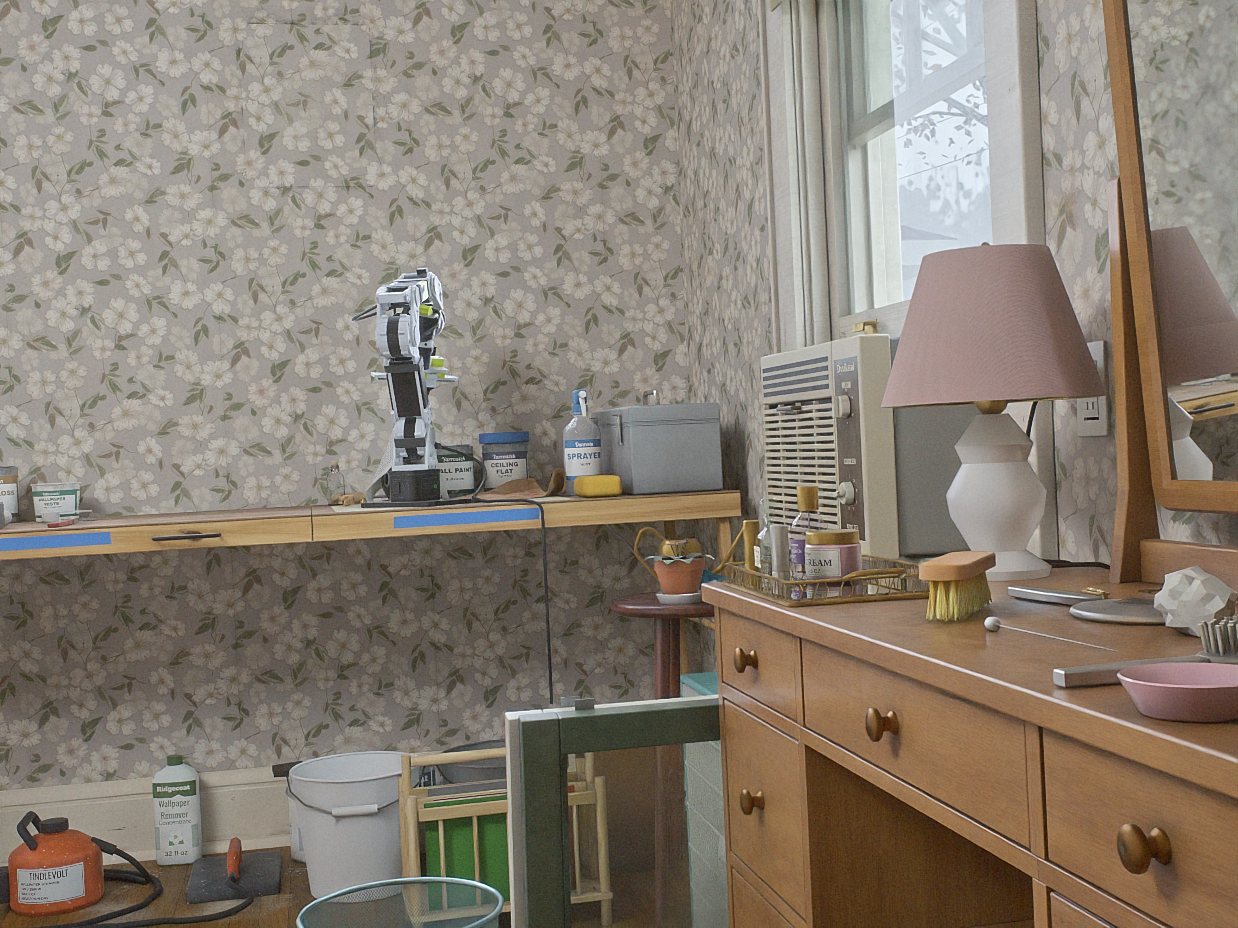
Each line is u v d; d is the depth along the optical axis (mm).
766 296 3036
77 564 3407
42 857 3021
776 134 2861
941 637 1210
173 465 3449
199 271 3459
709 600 1723
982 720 1052
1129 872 868
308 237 3510
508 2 3604
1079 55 1782
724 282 3335
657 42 3682
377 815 2998
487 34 3594
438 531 2985
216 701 3473
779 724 1520
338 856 2996
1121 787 872
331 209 3520
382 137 3544
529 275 3619
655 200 3684
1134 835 822
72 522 2986
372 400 3543
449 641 3585
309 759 3417
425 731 3574
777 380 2509
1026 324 1581
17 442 3379
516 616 3618
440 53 3571
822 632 1339
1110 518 1765
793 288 2807
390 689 3556
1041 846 972
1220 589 1149
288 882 3177
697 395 3618
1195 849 801
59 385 3396
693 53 3497
